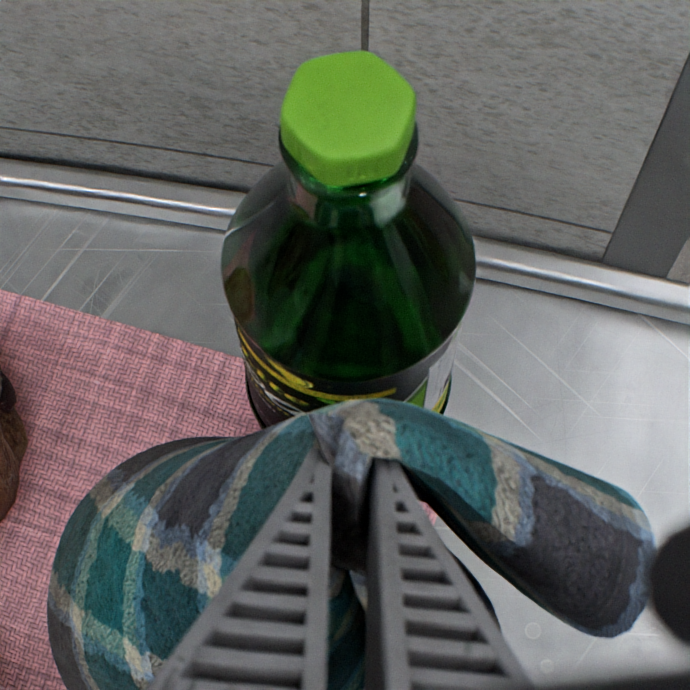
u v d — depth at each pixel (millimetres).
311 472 234
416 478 298
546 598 271
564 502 263
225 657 174
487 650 182
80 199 488
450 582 200
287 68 477
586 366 479
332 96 250
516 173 519
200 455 334
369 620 214
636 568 268
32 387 486
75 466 480
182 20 457
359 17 432
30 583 474
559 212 543
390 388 337
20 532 477
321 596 191
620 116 455
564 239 567
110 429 482
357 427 235
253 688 167
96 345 487
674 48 403
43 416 484
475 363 481
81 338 488
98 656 366
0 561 476
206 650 175
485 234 582
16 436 471
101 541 360
